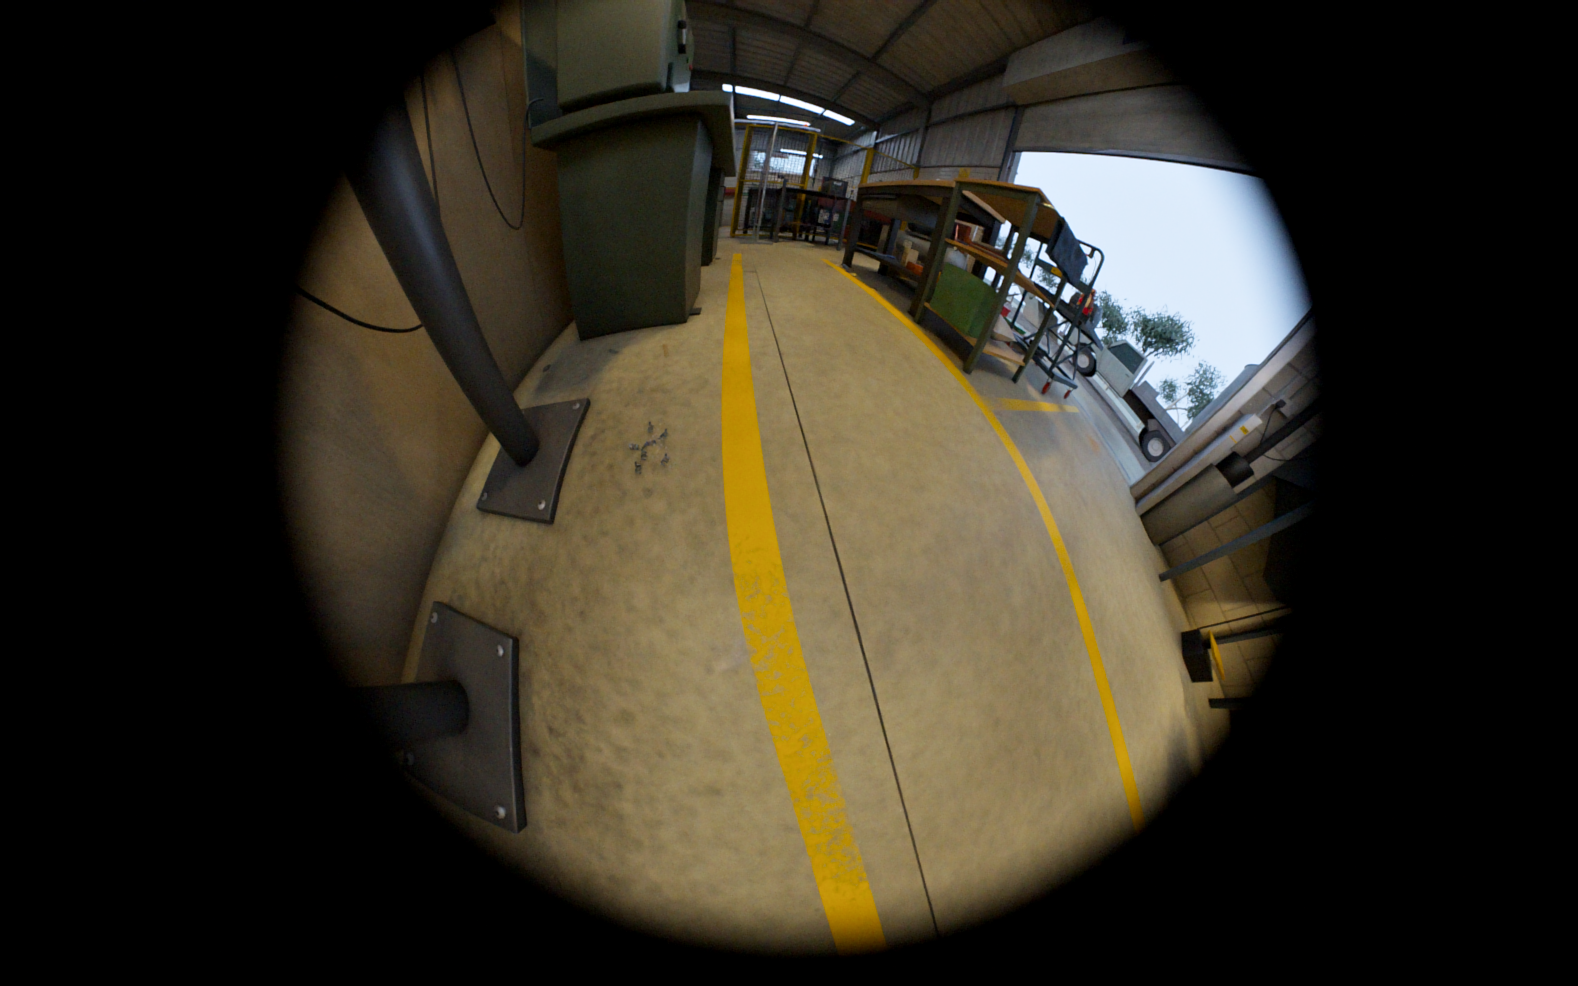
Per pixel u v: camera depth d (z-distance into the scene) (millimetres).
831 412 568
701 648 231
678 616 256
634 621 229
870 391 644
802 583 325
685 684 184
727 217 5791
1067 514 445
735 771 91
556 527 277
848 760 114
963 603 302
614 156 237
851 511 416
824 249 2639
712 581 305
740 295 996
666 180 370
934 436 571
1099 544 356
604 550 288
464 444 226
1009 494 478
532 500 270
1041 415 826
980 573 341
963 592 317
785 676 220
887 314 1105
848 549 369
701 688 185
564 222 319
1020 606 277
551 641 144
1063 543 373
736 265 1437
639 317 697
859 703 190
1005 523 420
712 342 701
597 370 563
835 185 2102
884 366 744
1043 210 311
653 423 474
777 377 624
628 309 660
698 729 134
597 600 229
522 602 158
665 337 701
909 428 574
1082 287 498
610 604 233
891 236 1655
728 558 334
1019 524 419
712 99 179
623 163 268
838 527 393
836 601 310
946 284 824
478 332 135
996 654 216
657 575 290
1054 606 255
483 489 224
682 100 159
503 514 228
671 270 614
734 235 2899
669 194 411
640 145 244
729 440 476
